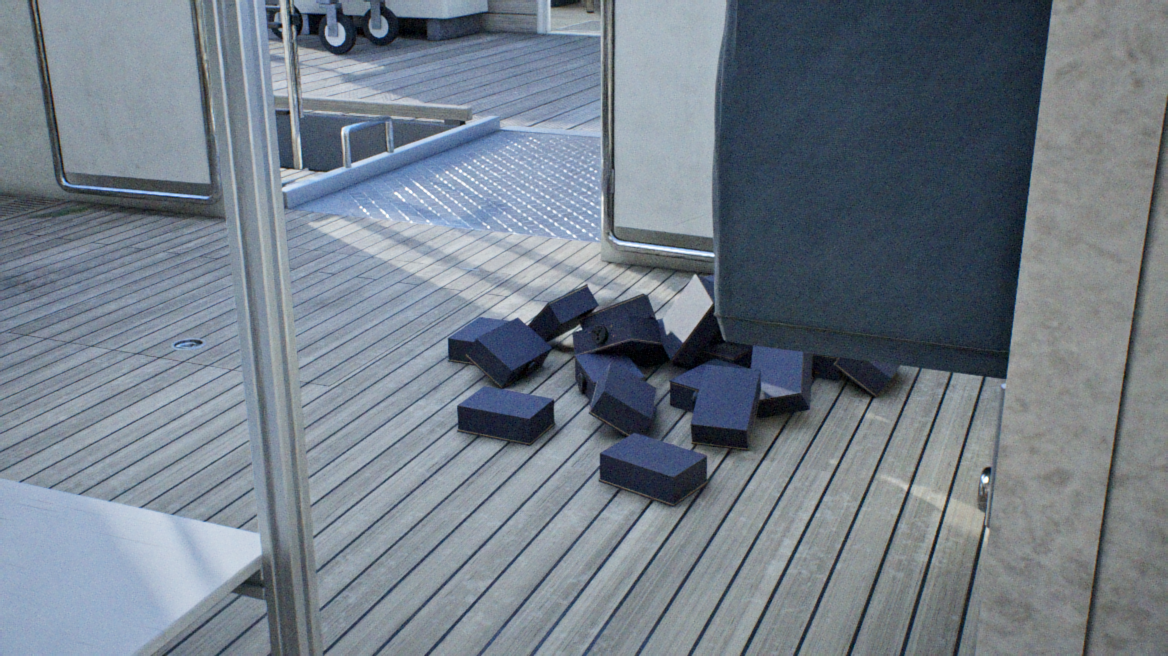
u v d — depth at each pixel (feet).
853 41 2.543
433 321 7.326
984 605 0.985
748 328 2.850
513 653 4.105
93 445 5.693
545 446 5.647
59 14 9.498
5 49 10.091
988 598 0.982
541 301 7.677
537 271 8.295
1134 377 0.885
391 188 10.694
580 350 6.455
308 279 8.148
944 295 2.632
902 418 5.929
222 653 4.121
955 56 2.473
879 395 6.203
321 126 14.342
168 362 6.703
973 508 5.059
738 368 5.792
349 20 19.685
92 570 3.204
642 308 6.652
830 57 2.572
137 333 7.153
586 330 6.442
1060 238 0.875
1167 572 0.919
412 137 13.900
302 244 8.974
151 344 6.975
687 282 8.038
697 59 7.651
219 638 4.204
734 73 2.661
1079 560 0.943
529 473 5.383
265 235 2.946
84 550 3.302
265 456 3.165
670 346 6.358
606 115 8.024
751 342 2.871
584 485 5.270
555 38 21.974
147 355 6.810
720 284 2.830
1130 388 0.889
